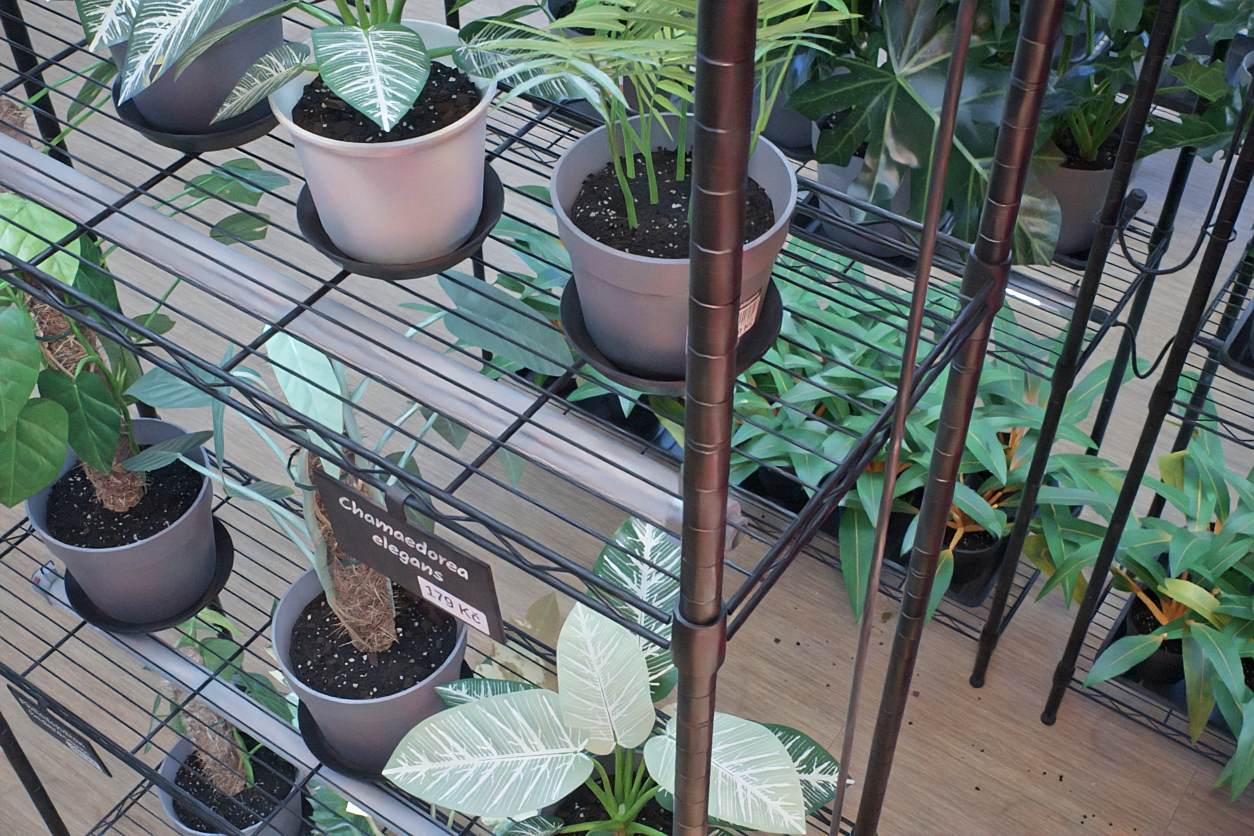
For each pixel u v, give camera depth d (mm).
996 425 2159
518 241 2482
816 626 2346
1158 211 3046
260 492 1365
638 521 1174
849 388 2213
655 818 1263
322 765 1423
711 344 559
